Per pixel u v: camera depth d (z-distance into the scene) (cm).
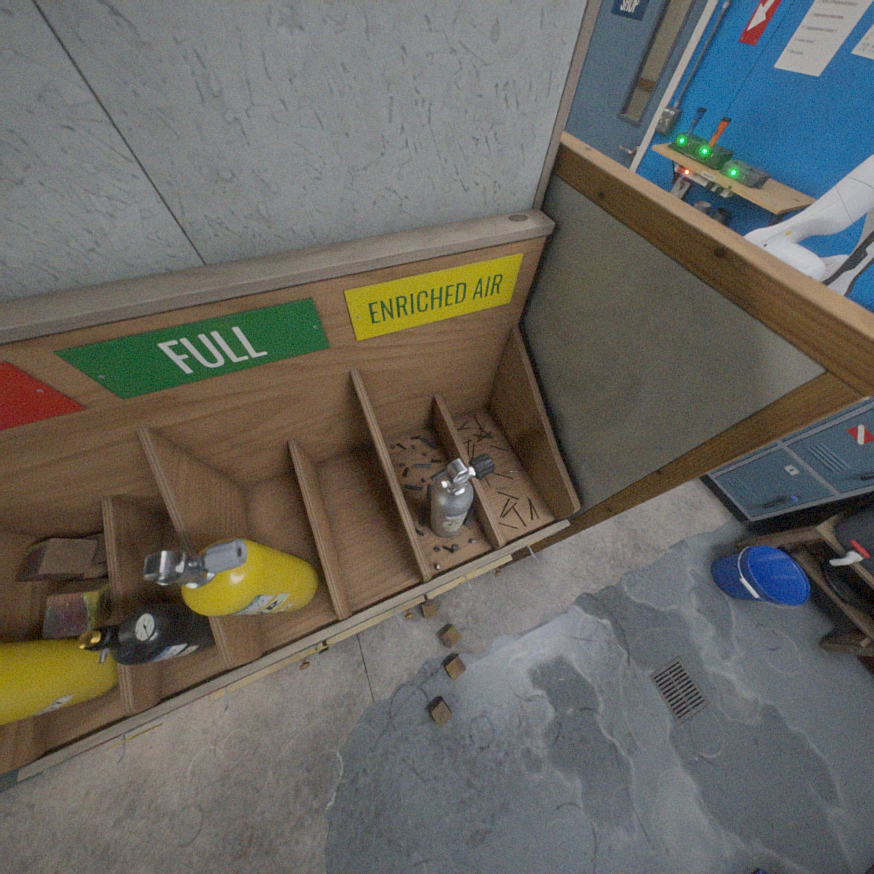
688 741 131.4
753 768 127.9
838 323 27.6
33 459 49.2
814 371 30.0
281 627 65.0
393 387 70.2
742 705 138.3
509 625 151.0
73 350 38.4
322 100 33.0
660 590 161.3
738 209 167.1
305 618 66.0
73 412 45.4
